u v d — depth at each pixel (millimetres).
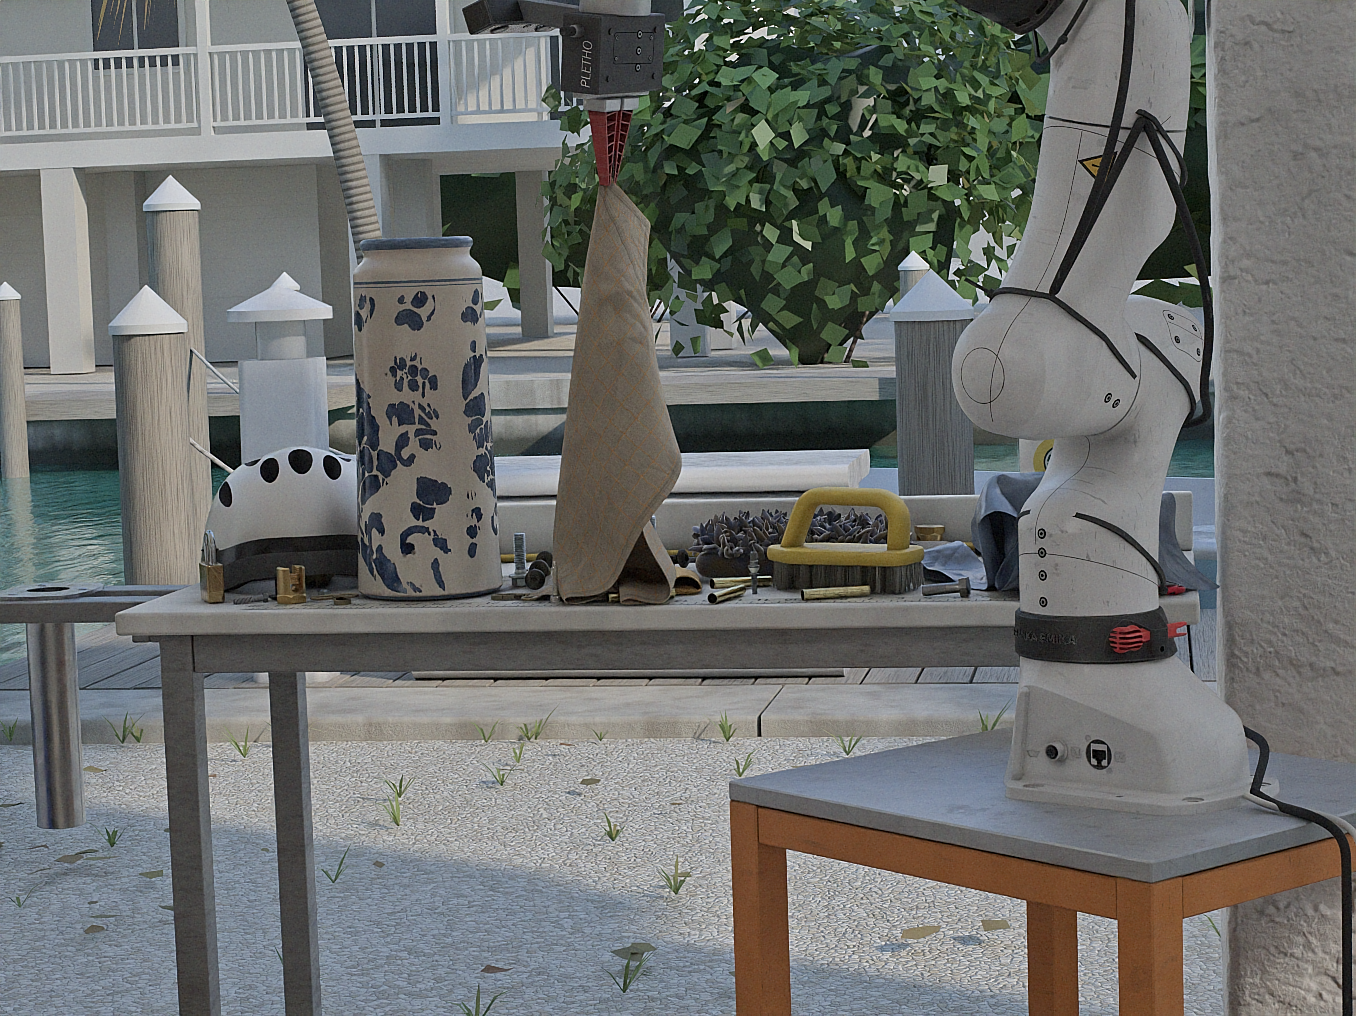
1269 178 2490
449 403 2614
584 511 2586
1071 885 2014
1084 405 2140
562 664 2576
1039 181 2171
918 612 2487
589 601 2579
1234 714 2175
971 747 2413
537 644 2578
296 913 2978
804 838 2236
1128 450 2205
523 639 2580
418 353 2603
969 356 2135
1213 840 2012
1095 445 2226
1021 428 2132
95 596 2813
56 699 2781
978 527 2503
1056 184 2149
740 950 2307
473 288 2632
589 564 2589
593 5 2508
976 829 2083
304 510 2697
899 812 2150
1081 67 2126
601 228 2567
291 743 2960
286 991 2989
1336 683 2523
